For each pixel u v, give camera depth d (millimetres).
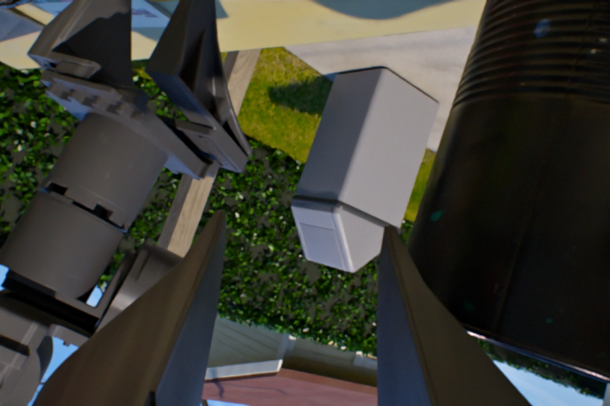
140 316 133
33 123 3668
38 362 341
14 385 331
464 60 2258
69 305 368
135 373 118
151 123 360
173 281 144
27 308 354
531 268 174
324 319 5597
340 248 2526
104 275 4111
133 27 673
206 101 391
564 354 168
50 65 387
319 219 2572
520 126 188
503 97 196
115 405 111
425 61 2376
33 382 340
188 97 351
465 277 184
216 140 381
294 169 5062
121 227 386
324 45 2554
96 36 401
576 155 177
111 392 114
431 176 220
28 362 333
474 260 184
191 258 153
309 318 5465
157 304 137
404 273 155
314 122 3673
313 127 3804
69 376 117
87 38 396
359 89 2617
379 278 178
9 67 3542
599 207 173
